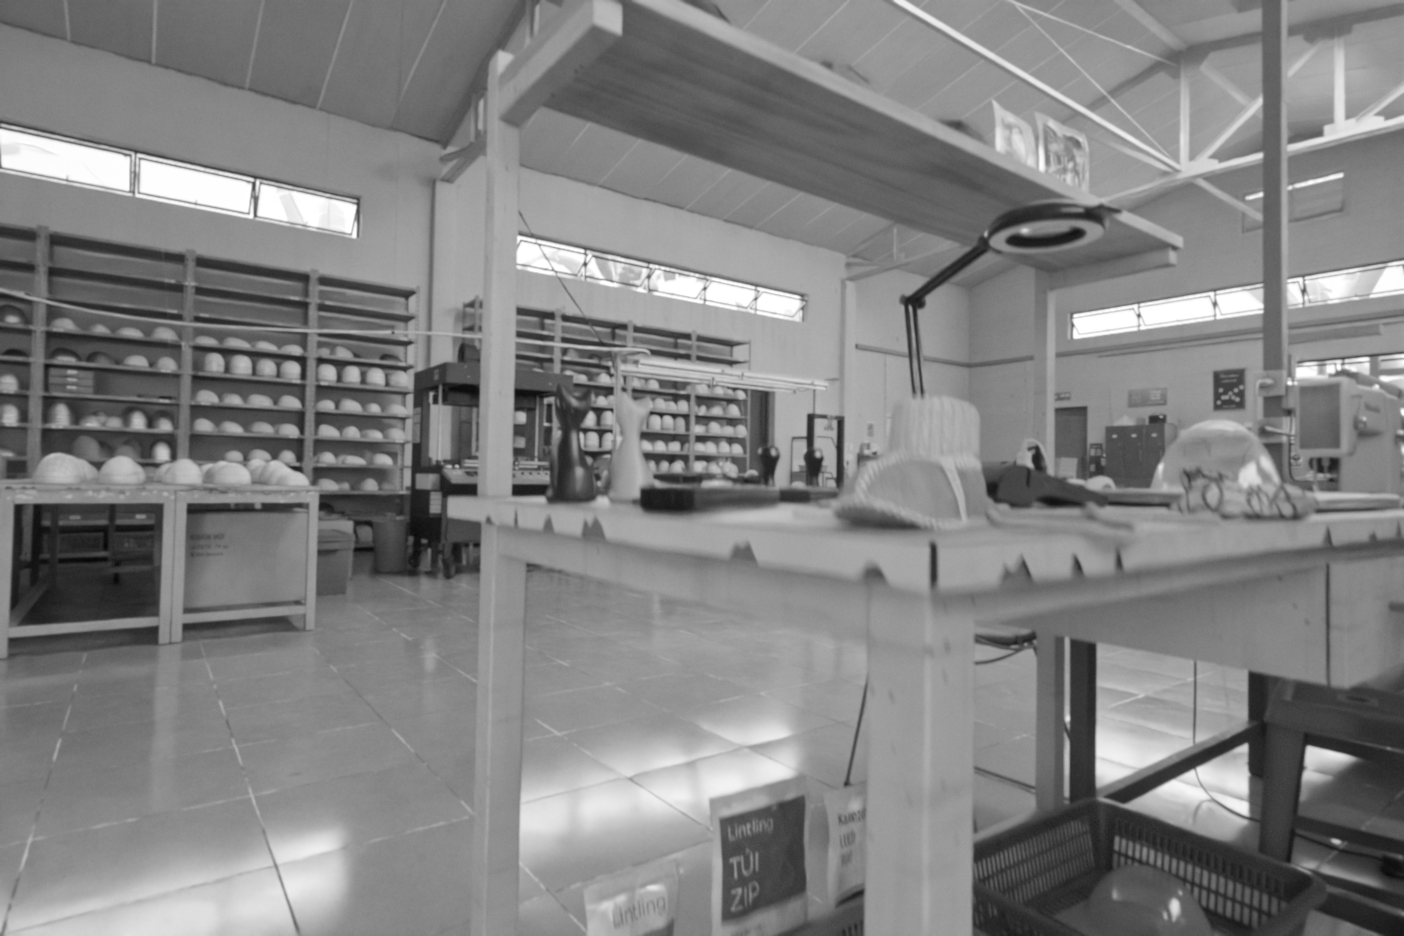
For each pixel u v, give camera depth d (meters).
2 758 2.144
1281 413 2.266
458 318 9.019
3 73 6.659
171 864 1.587
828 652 3.658
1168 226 12.183
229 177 7.660
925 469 0.422
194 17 6.832
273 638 3.739
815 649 3.719
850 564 0.373
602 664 3.342
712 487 0.581
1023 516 0.579
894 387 13.708
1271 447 2.283
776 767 2.185
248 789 1.968
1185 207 11.992
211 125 7.570
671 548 0.498
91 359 6.578
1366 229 10.198
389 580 5.816
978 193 1.138
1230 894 1.214
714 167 10.040
